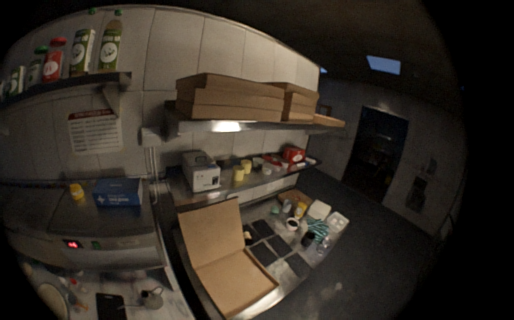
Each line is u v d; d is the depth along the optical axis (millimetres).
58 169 416
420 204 944
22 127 205
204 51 648
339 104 3165
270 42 805
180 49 590
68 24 226
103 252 310
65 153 432
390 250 962
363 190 2895
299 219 1028
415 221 1053
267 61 843
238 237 743
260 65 829
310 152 4134
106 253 320
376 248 1159
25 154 242
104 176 584
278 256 712
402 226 1284
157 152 702
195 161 660
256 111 471
